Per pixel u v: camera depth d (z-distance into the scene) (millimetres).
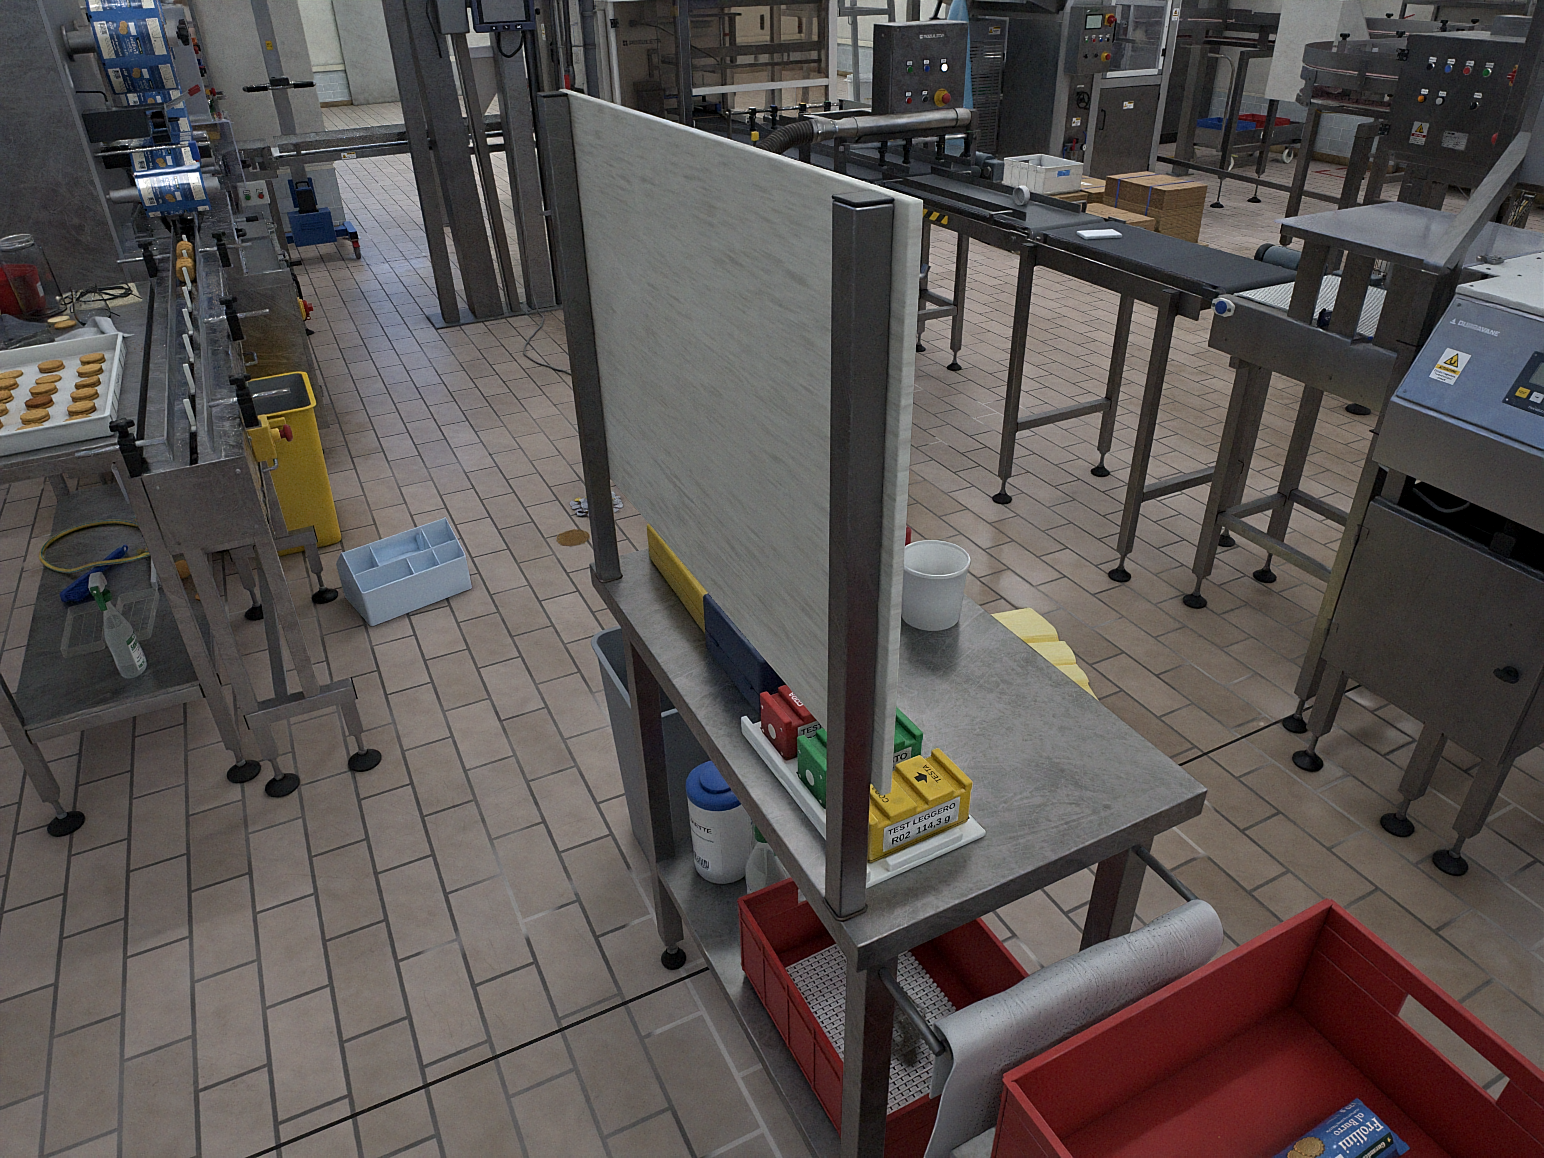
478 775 2488
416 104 4956
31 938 2081
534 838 2307
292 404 3520
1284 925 977
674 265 1020
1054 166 6503
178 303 2824
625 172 1079
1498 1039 866
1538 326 1788
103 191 3268
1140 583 3168
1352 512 2258
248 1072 1823
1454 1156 931
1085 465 3885
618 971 2001
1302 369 2466
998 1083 1016
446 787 2453
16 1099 1777
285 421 3177
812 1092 1464
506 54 4957
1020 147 7309
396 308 5802
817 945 1669
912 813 1025
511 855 2265
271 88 6076
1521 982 1922
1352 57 4229
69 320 2692
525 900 2156
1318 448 3981
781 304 831
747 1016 1573
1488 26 5906
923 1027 989
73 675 2358
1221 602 3069
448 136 5069
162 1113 1756
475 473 3930
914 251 654
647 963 2016
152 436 2025
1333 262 4414
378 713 2698
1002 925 2077
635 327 1179
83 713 2248
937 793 1035
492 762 2527
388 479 3902
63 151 3156
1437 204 5257
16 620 3113
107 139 3266
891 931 972
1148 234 3184
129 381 2300
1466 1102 906
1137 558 3296
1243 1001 1009
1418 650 2068
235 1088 1797
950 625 1400
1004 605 3079
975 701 1264
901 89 4013
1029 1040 1006
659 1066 1827
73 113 3123
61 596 2618
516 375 4830
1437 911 2073
